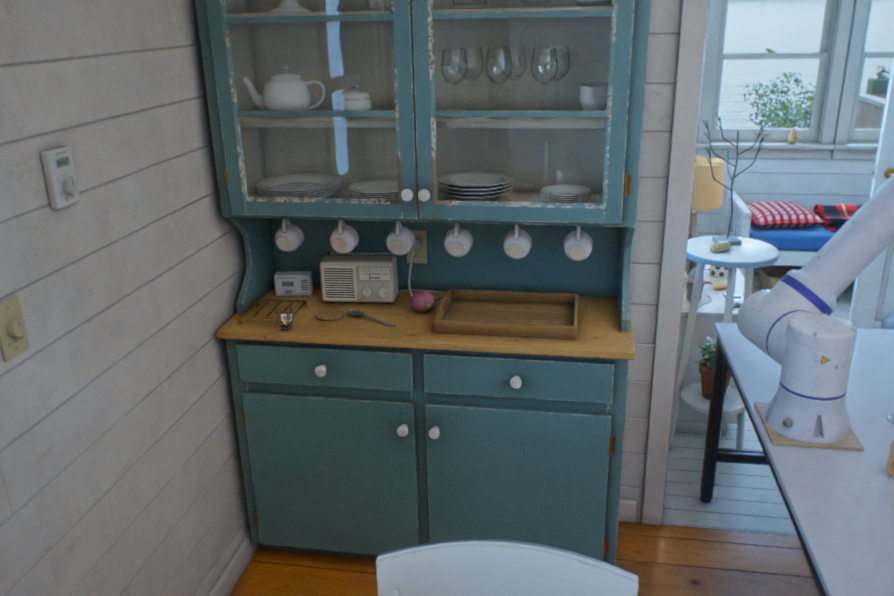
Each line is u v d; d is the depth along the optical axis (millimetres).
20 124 1526
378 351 2306
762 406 2145
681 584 2529
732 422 3359
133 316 1942
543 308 2453
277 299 2539
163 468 2114
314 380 2374
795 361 1952
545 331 2244
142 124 1947
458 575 1317
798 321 1971
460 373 2282
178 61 2106
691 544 2714
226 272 2444
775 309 2092
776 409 2028
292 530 2591
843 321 1965
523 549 1298
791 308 2070
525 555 1299
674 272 2483
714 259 2762
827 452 1939
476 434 2344
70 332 1706
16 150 1519
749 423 3480
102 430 1833
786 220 4708
